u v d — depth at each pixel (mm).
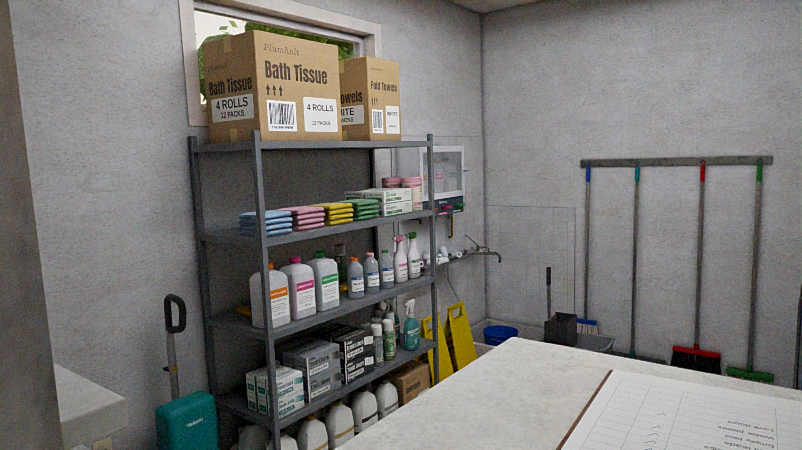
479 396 641
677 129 3513
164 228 2272
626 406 590
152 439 2278
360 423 2716
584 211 3946
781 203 3227
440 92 3852
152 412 2272
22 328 84
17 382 82
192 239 2377
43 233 1917
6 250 81
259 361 2701
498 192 4346
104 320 2098
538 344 806
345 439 2607
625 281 3831
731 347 3481
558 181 4036
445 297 4028
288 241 2215
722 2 3280
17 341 82
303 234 2278
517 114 4166
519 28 4071
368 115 2638
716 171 3410
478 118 4295
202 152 2394
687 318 3617
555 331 3603
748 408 576
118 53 2089
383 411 2858
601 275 3929
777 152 3208
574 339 3722
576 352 768
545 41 3964
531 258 4235
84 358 2047
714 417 560
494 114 4283
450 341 3825
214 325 2384
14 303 82
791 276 3242
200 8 2439
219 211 2477
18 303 83
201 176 2396
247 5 2559
